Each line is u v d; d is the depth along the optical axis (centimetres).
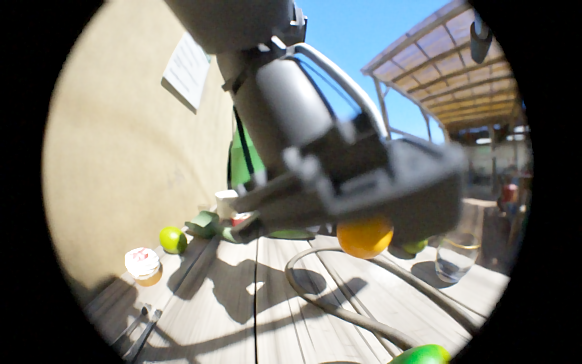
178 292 9.5
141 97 13.6
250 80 5.6
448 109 155.3
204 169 54.2
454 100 107.7
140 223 15.0
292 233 30.3
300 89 5.4
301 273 18.5
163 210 24.1
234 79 6.1
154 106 18.6
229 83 6.6
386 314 6.6
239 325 7.7
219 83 60.3
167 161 27.2
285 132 5.5
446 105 136.8
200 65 33.6
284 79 5.3
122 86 7.7
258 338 6.3
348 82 5.1
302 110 5.3
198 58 30.4
